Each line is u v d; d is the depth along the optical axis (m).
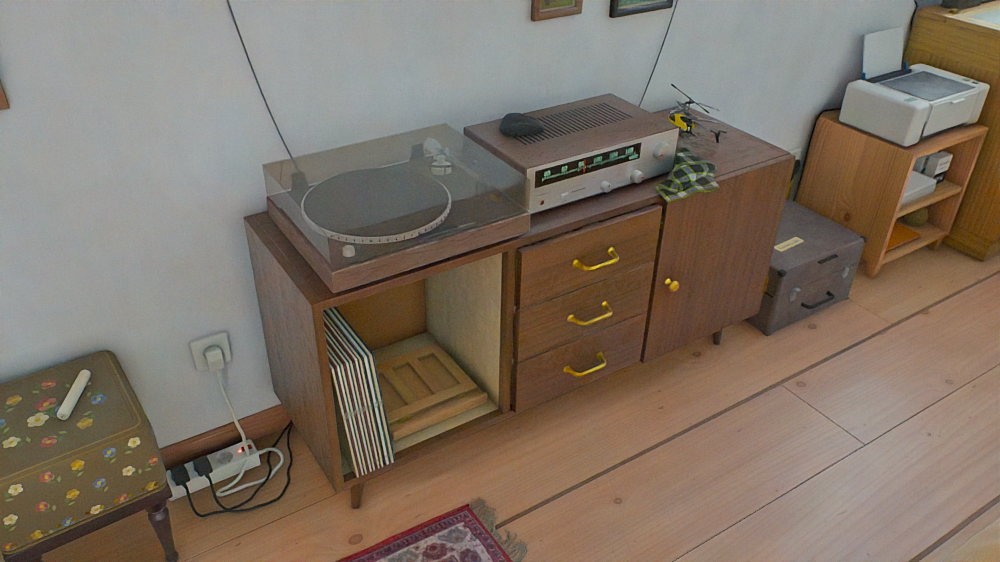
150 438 1.511
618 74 2.129
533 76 1.978
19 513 1.418
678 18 2.151
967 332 2.449
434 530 1.791
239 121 1.627
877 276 2.704
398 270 1.506
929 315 2.521
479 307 1.846
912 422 2.115
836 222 2.728
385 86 1.770
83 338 1.665
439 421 1.868
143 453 1.513
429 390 1.947
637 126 1.839
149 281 1.685
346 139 1.779
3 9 1.320
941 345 2.393
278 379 1.892
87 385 1.588
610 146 1.753
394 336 2.108
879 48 2.609
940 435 2.077
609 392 2.195
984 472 1.972
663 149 1.823
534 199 1.704
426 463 1.968
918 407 2.164
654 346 2.080
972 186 2.735
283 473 1.934
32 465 1.412
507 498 1.880
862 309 2.542
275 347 1.817
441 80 1.840
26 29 1.351
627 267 1.864
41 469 1.411
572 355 1.908
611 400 2.169
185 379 1.846
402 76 1.781
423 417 1.844
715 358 2.325
